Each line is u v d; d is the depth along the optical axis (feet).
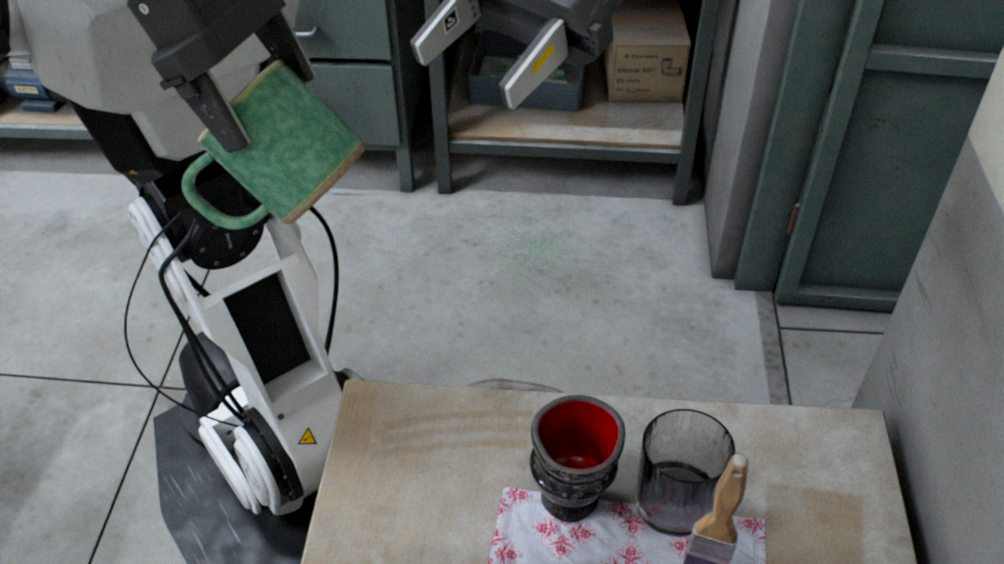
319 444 4.016
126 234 7.984
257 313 3.931
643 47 7.788
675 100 8.176
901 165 6.330
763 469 3.006
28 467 6.306
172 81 2.036
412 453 3.069
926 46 5.654
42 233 8.008
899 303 3.257
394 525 2.881
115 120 2.983
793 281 7.104
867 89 5.934
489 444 3.092
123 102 2.856
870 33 5.525
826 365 6.887
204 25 2.020
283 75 2.218
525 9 1.970
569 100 8.020
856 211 6.674
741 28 6.679
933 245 2.971
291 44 2.297
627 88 8.088
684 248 7.786
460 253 7.770
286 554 5.253
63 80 2.756
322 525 2.881
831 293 7.181
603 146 7.840
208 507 5.469
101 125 3.016
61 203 8.290
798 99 6.094
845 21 5.648
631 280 7.531
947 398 2.789
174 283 3.658
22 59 8.001
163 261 3.650
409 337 7.130
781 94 6.091
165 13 1.997
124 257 7.781
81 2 2.583
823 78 5.959
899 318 3.248
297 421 3.963
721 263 7.399
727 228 7.126
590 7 1.888
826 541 2.817
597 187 8.349
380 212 8.142
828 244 6.936
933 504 2.836
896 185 6.459
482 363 6.944
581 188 8.341
